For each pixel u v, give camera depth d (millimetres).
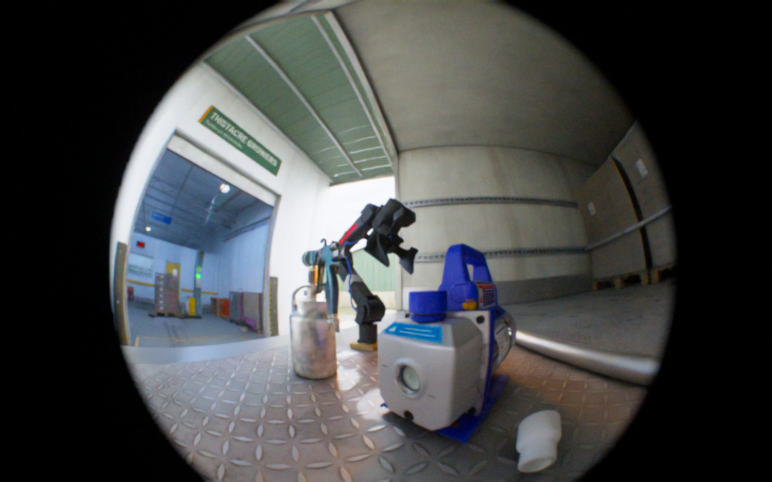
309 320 286
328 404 195
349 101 2401
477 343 150
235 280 6203
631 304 256
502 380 211
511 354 340
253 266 5873
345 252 282
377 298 557
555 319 564
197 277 3587
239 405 123
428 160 2118
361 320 510
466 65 821
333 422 155
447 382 122
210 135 1220
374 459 98
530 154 1764
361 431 144
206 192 4541
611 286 1069
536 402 137
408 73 1021
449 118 1594
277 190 3183
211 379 143
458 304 215
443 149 2093
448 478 66
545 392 148
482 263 289
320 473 68
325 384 258
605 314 343
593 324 316
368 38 591
